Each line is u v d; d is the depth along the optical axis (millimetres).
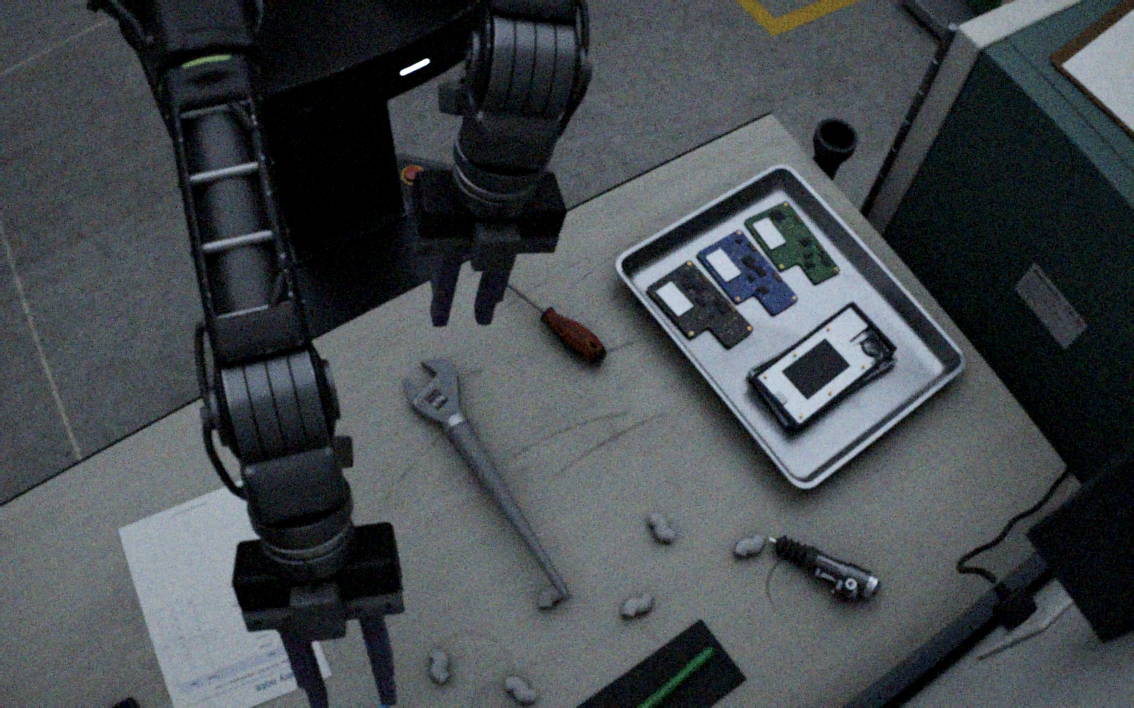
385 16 1098
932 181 1077
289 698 827
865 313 1033
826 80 2395
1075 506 428
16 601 847
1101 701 355
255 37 620
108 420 1894
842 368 986
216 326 565
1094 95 884
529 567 894
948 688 700
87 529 887
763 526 921
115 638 840
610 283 1038
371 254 1804
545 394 976
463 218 721
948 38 941
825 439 963
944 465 955
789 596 889
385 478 928
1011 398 994
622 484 935
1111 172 841
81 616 847
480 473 907
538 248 770
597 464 944
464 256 1809
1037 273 987
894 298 1028
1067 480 951
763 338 1013
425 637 860
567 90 630
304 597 616
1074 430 1039
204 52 598
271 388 561
